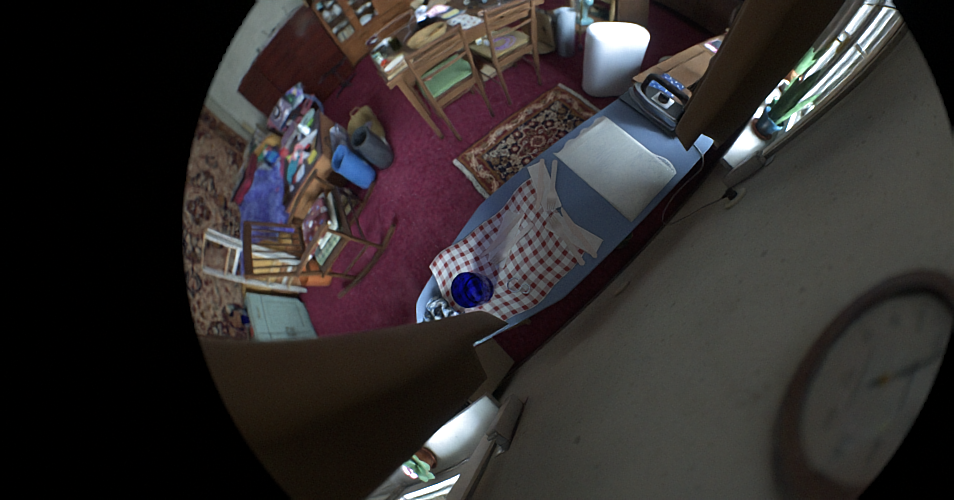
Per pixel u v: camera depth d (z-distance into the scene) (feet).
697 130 1.411
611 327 1.985
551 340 4.033
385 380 0.341
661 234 4.203
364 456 0.235
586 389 1.218
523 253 1.973
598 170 2.164
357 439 0.258
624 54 4.368
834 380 0.183
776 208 1.013
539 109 5.631
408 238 4.790
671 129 2.237
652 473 0.380
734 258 1.098
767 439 0.239
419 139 5.435
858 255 0.320
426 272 4.626
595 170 2.164
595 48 4.238
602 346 1.721
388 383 0.340
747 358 0.511
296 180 3.418
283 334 2.514
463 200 5.032
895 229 0.193
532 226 2.020
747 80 1.022
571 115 5.601
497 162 5.244
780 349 0.421
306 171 3.530
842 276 0.352
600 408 0.913
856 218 0.382
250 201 2.577
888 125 0.250
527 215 2.051
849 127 0.574
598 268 4.755
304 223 2.975
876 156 0.331
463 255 1.953
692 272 1.494
